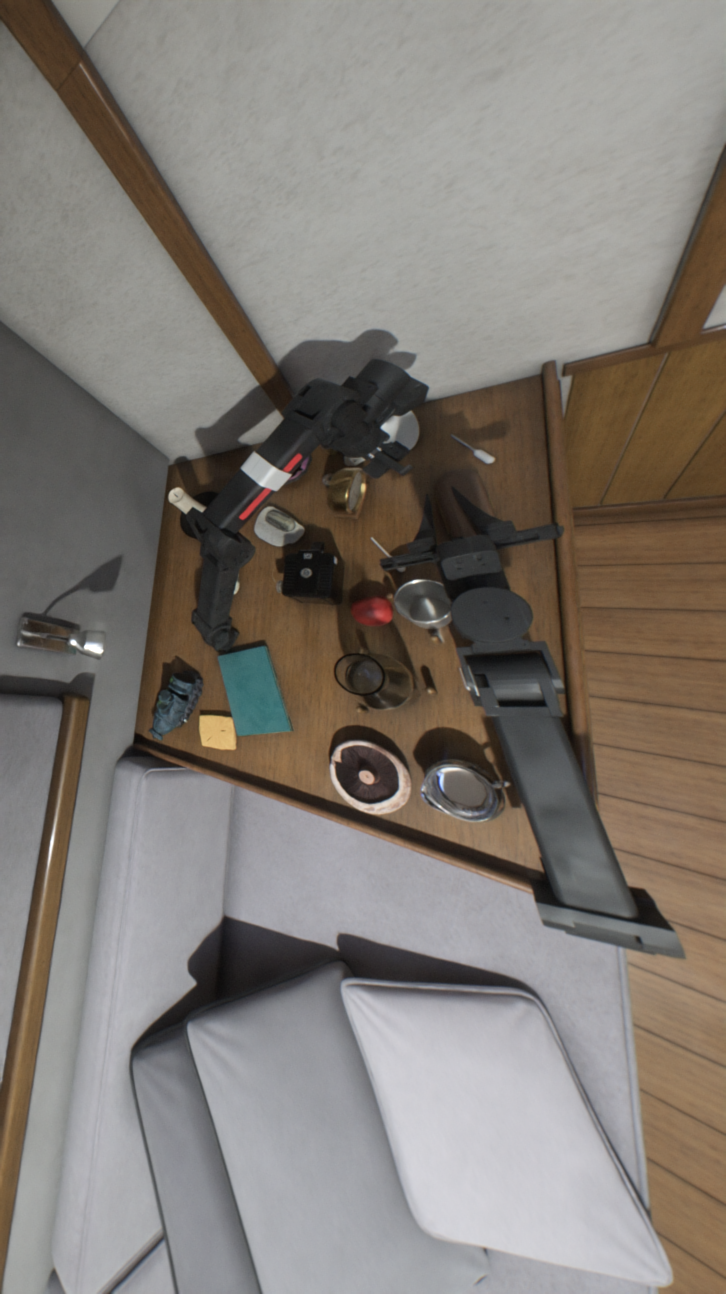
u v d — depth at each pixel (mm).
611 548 1068
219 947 1056
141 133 481
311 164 482
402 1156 681
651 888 904
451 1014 713
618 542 1062
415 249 552
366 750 720
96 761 952
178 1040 853
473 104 413
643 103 393
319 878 963
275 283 632
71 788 818
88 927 917
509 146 438
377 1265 638
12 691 793
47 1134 819
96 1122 807
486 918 774
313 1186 678
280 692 854
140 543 1099
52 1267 817
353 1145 704
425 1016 723
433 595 715
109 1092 818
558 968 705
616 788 969
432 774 626
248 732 871
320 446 906
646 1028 867
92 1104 818
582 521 1115
